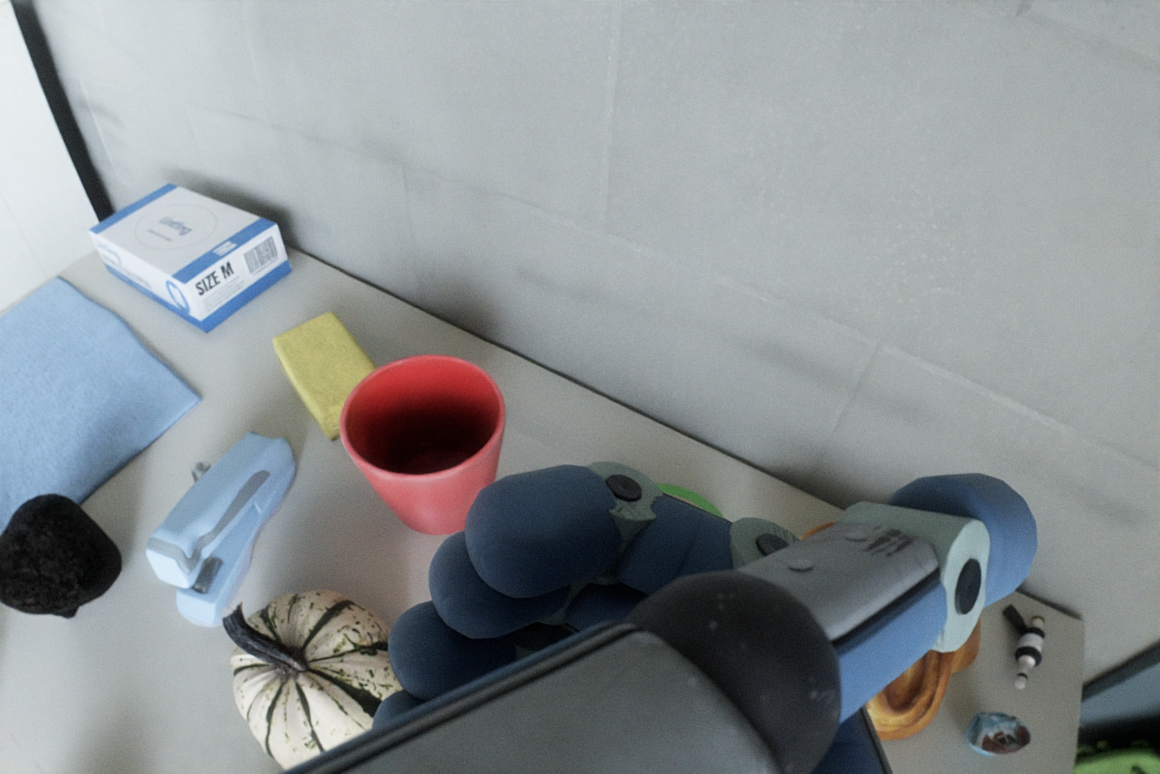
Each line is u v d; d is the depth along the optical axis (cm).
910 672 32.3
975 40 22.8
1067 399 30.3
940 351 33.6
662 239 40.2
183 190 64.7
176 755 29.3
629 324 46.7
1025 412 32.4
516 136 41.1
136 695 31.5
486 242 49.6
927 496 6.3
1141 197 22.1
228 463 38.4
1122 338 26.4
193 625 35.5
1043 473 33.9
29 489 40.8
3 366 50.6
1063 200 24.6
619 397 52.7
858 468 42.8
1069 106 22.0
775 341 40.2
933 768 31.0
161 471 44.0
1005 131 24.5
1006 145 24.8
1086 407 29.8
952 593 5.1
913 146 27.6
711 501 45.4
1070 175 23.7
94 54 69.2
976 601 5.5
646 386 50.0
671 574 7.2
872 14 24.7
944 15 22.9
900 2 23.6
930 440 37.7
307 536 41.3
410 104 44.3
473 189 46.7
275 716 26.7
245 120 58.0
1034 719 32.6
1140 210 22.5
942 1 22.6
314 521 42.2
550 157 40.7
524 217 45.6
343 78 46.3
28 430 45.1
